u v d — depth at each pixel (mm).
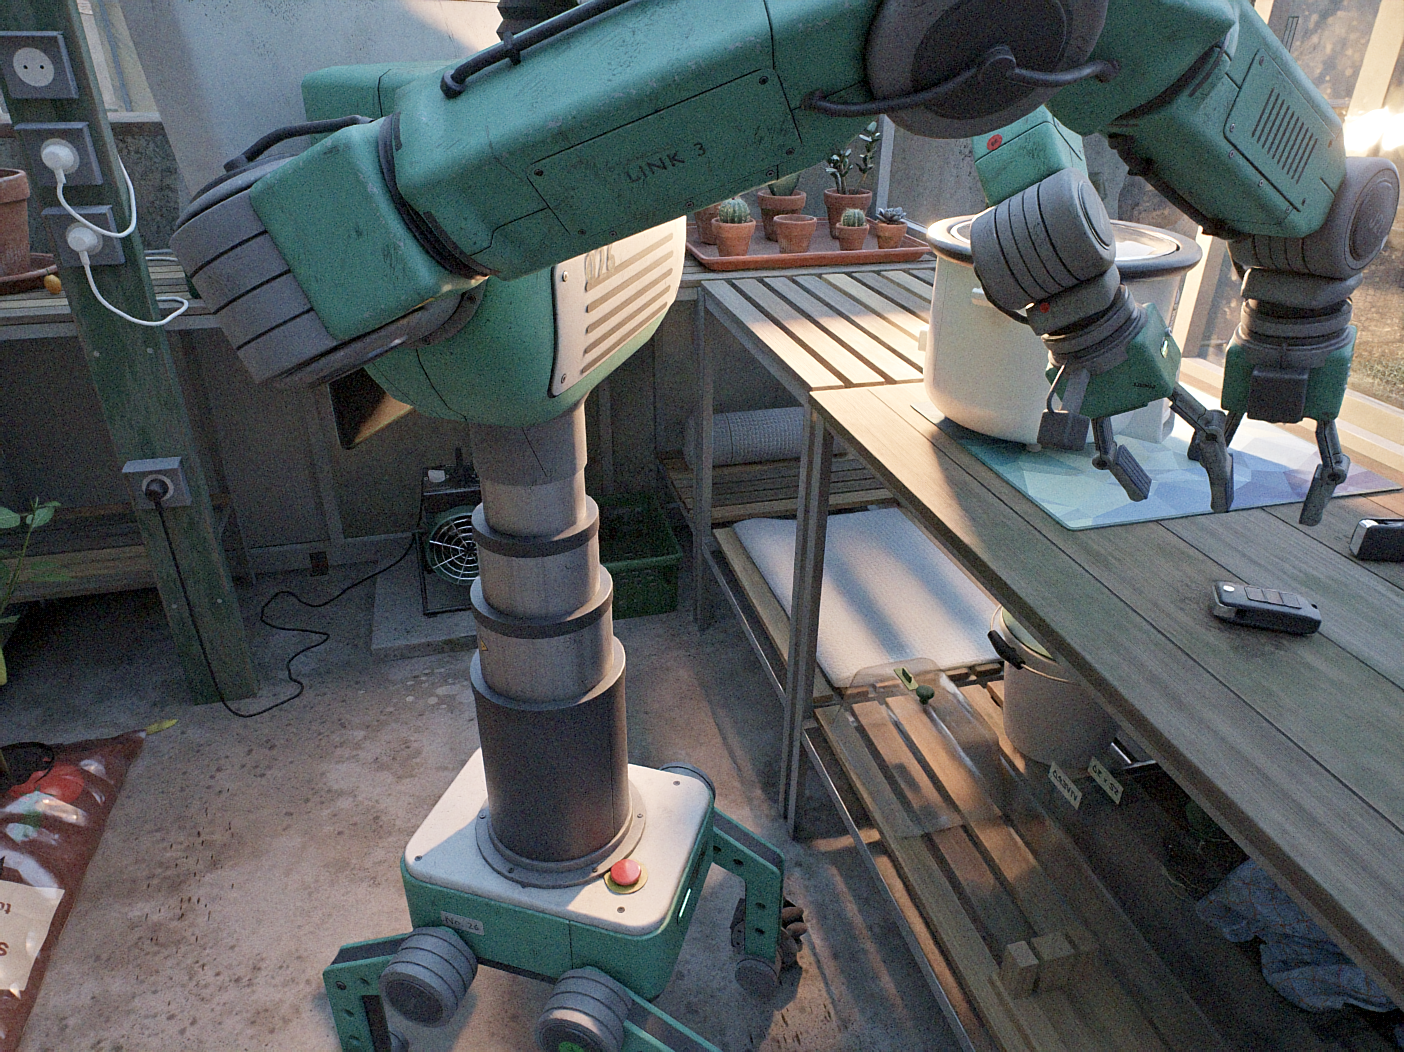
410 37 747
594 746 966
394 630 2074
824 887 1512
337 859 1555
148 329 1558
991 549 871
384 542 2407
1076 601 793
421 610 2146
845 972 1376
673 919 1010
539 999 1334
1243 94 469
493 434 814
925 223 2416
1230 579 827
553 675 914
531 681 915
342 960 1085
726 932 1435
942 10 370
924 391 1250
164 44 555
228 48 575
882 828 1281
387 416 837
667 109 408
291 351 480
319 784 1708
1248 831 579
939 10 369
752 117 418
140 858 1553
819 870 1542
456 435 2362
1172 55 424
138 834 1599
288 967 1376
